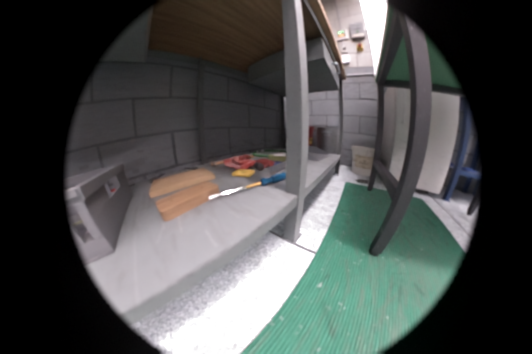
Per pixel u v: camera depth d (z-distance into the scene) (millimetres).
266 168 536
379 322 89
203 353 65
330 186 761
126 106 284
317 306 157
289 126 257
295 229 332
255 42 400
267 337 107
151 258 99
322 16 220
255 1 173
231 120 808
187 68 453
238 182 383
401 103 468
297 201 299
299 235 378
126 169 348
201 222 192
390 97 594
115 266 64
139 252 100
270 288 211
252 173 454
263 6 196
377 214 420
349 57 843
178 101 488
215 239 158
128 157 349
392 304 108
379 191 625
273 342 98
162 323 88
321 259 275
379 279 174
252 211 235
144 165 423
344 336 89
